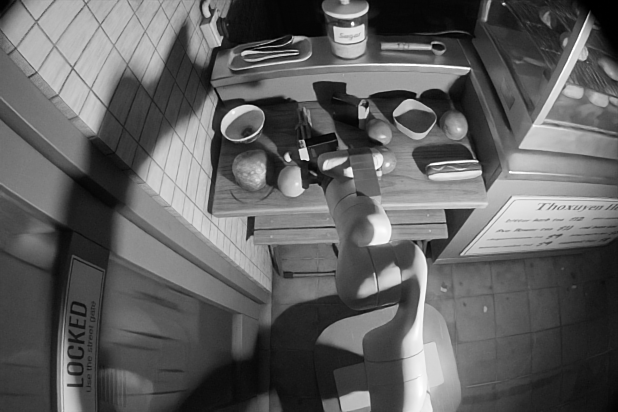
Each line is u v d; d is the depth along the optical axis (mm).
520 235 956
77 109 352
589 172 534
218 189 818
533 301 1249
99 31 363
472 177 710
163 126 595
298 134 807
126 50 443
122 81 447
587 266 1231
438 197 723
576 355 1103
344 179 467
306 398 1293
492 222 863
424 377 333
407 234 1016
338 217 441
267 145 840
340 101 754
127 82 461
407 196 736
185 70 670
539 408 1068
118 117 450
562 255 1284
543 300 1239
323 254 1494
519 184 657
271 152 831
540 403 1075
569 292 1216
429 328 1036
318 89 829
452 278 1362
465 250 1113
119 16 401
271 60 758
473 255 1194
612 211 716
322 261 1484
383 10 1795
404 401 319
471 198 709
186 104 689
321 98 863
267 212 786
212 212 800
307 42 757
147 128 538
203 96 780
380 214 415
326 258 1485
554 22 410
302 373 1333
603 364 1034
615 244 1218
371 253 355
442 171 712
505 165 584
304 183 547
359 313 1382
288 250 1525
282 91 839
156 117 567
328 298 1425
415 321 335
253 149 843
